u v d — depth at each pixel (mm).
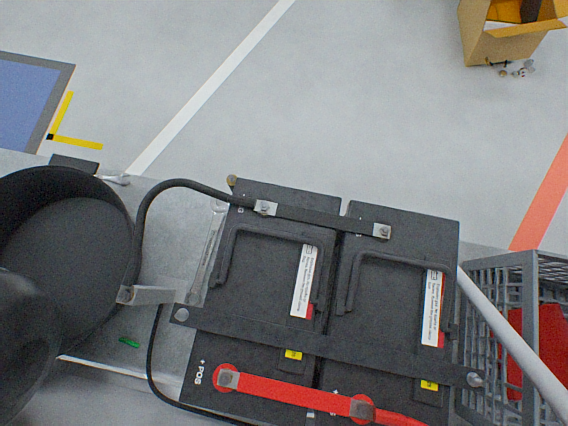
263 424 601
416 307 439
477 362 559
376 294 443
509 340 402
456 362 623
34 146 1037
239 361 420
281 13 1189
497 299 543
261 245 461
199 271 660
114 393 596
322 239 459
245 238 464
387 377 415
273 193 483
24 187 640
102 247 677
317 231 467
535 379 350
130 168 1019
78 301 647
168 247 682
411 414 404
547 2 971
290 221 471
